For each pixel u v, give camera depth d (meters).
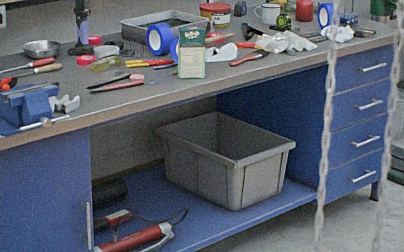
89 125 2.580
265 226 3.718
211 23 3.516
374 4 4.139
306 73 3.517
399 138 4.725
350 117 3.587
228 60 3.130
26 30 3.365
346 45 3.371
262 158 3.394
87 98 2.700
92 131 3.756
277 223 3.747
